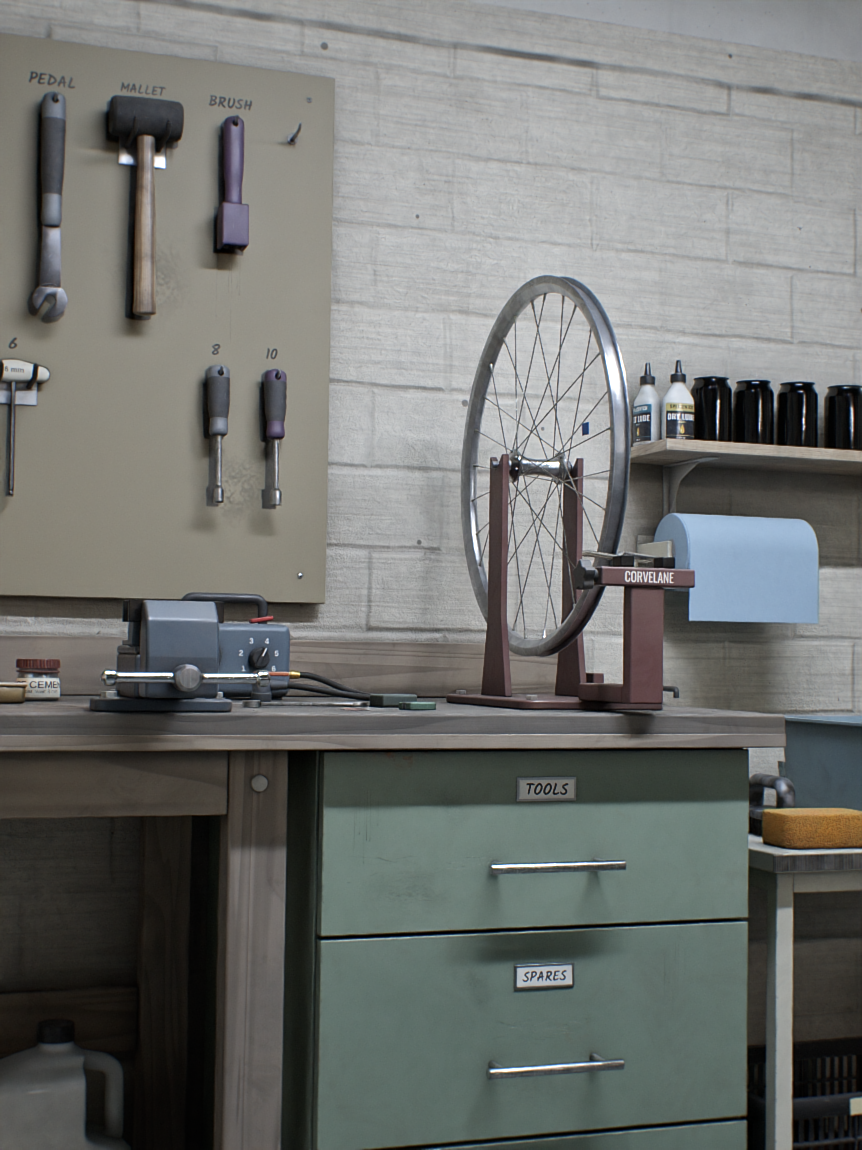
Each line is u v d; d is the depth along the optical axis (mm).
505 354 2609
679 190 2725
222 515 2414
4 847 2323
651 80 2715
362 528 2518
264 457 2439
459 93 2599
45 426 2334
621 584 1916
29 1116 2004
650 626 1930
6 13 2368
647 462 2660
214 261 2425
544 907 1925
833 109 2831
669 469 2694
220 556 2411
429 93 2582
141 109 2334
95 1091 2352
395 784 1870
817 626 2782
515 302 2316
